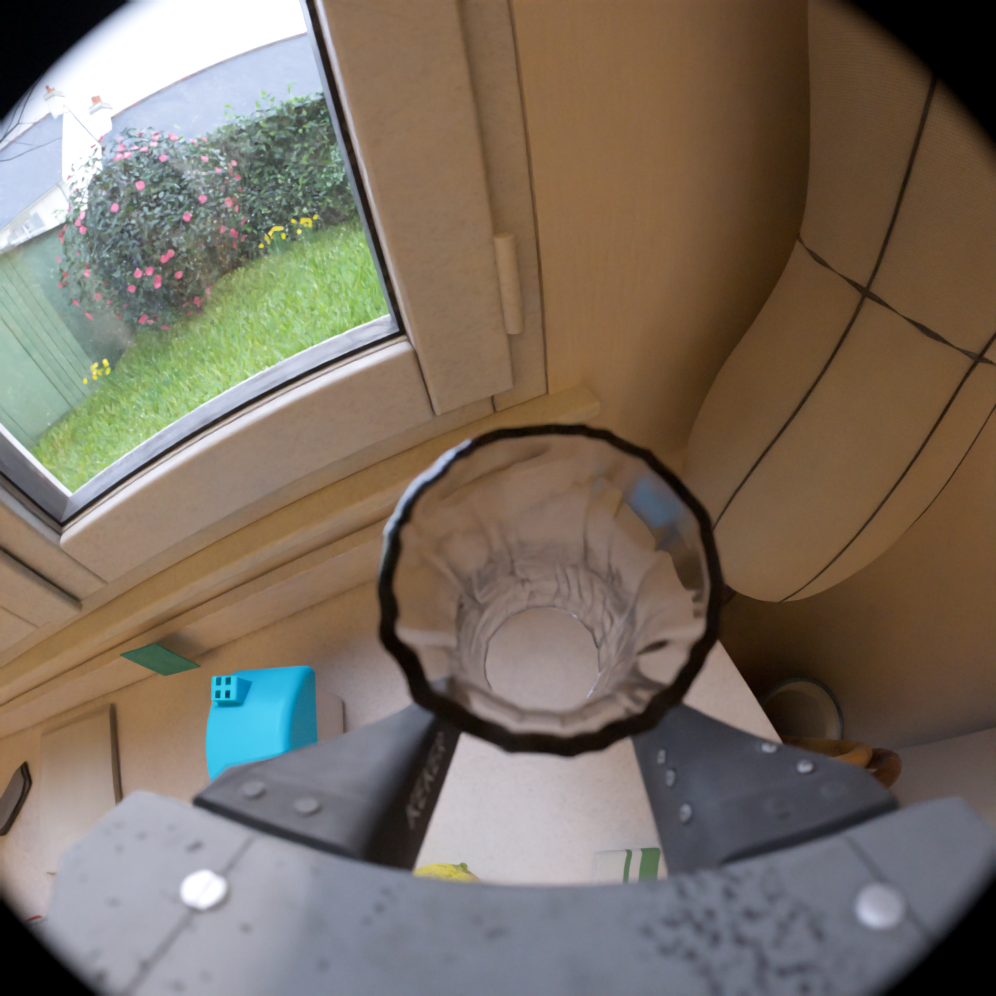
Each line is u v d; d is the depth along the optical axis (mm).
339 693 350
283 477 280
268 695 250
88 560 232
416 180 170
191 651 371
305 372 252
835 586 573
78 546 218
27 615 223
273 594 364
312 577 371
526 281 265
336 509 317
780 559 263
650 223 256
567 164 203
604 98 169
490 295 245
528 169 199
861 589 512
